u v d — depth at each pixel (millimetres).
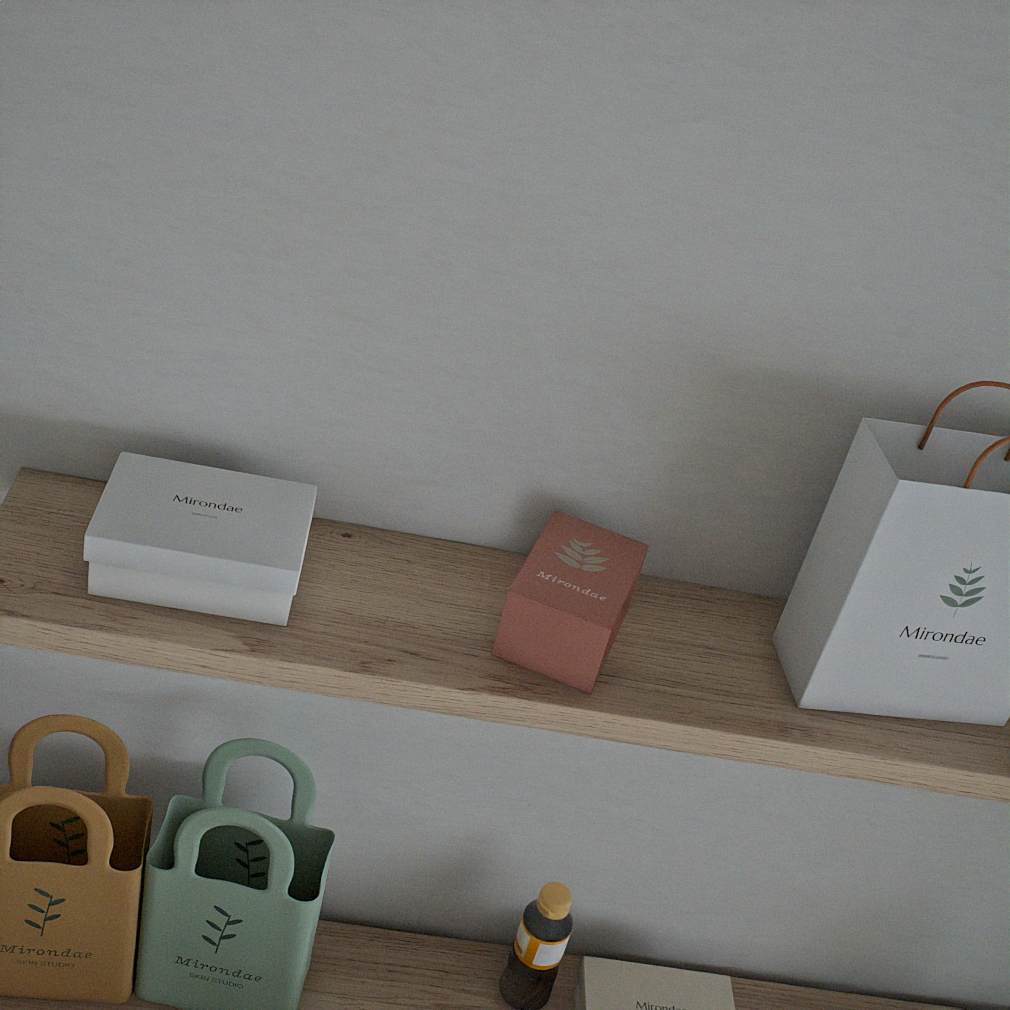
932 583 1111
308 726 1403
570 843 1501
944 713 1201
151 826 1485
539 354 1162
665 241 1105
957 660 1165
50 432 1205
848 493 1128
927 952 1605
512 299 1134
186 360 1165
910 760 1154
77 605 1092
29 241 1104
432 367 1169
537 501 1247
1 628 1070
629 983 1492
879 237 1103
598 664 1119
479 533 1267
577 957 1581
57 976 1378
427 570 1225
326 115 1047
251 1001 1403
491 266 1117
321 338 1154
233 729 1405
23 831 1385
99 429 1204
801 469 1228
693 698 1160
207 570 1087
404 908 1561
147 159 1066
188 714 1393
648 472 1229
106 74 1029
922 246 1107
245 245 1107
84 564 1134
